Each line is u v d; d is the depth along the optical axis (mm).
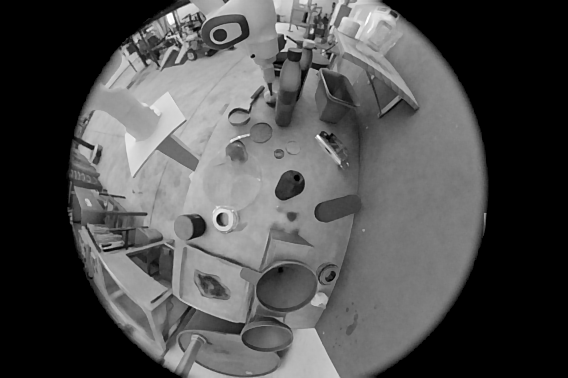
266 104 417
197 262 290
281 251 211
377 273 196
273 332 168
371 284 196
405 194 192
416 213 153
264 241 330
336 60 899
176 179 1170
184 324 440
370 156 350
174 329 320
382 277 177
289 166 378
